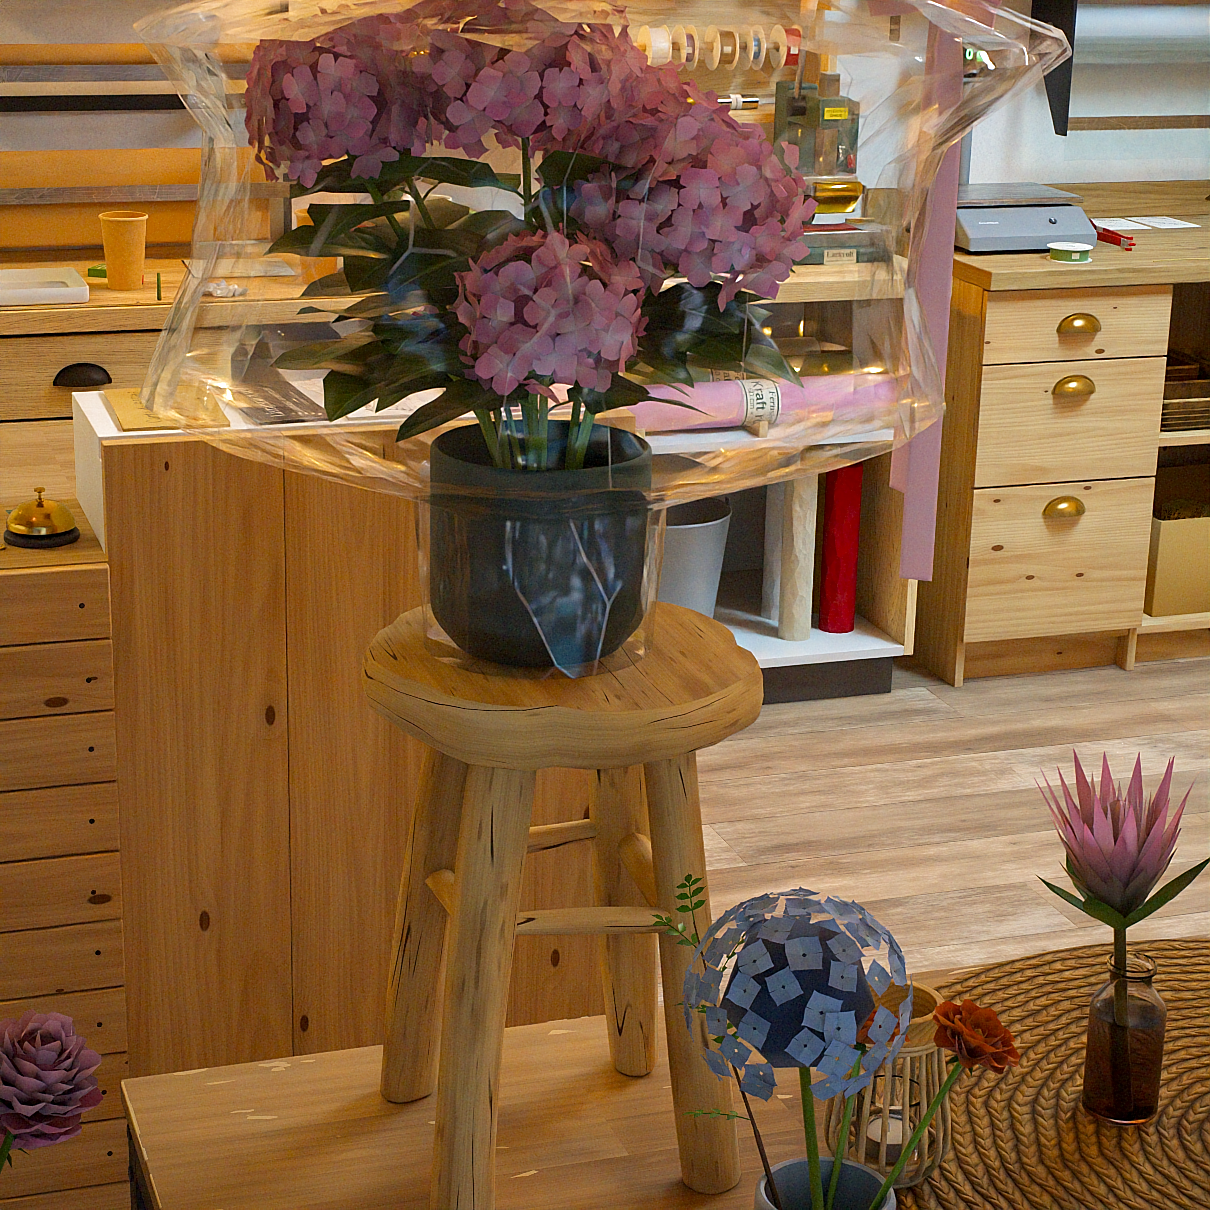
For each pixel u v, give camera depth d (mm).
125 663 2791
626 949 1981
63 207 4790
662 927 1819
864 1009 1370
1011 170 5606
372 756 2922
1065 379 5119
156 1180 1863
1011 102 5557
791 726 5027
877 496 5224
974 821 4567
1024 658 5366
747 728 5011
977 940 4077
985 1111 1978
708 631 1860
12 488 3026
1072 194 5299
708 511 5227
